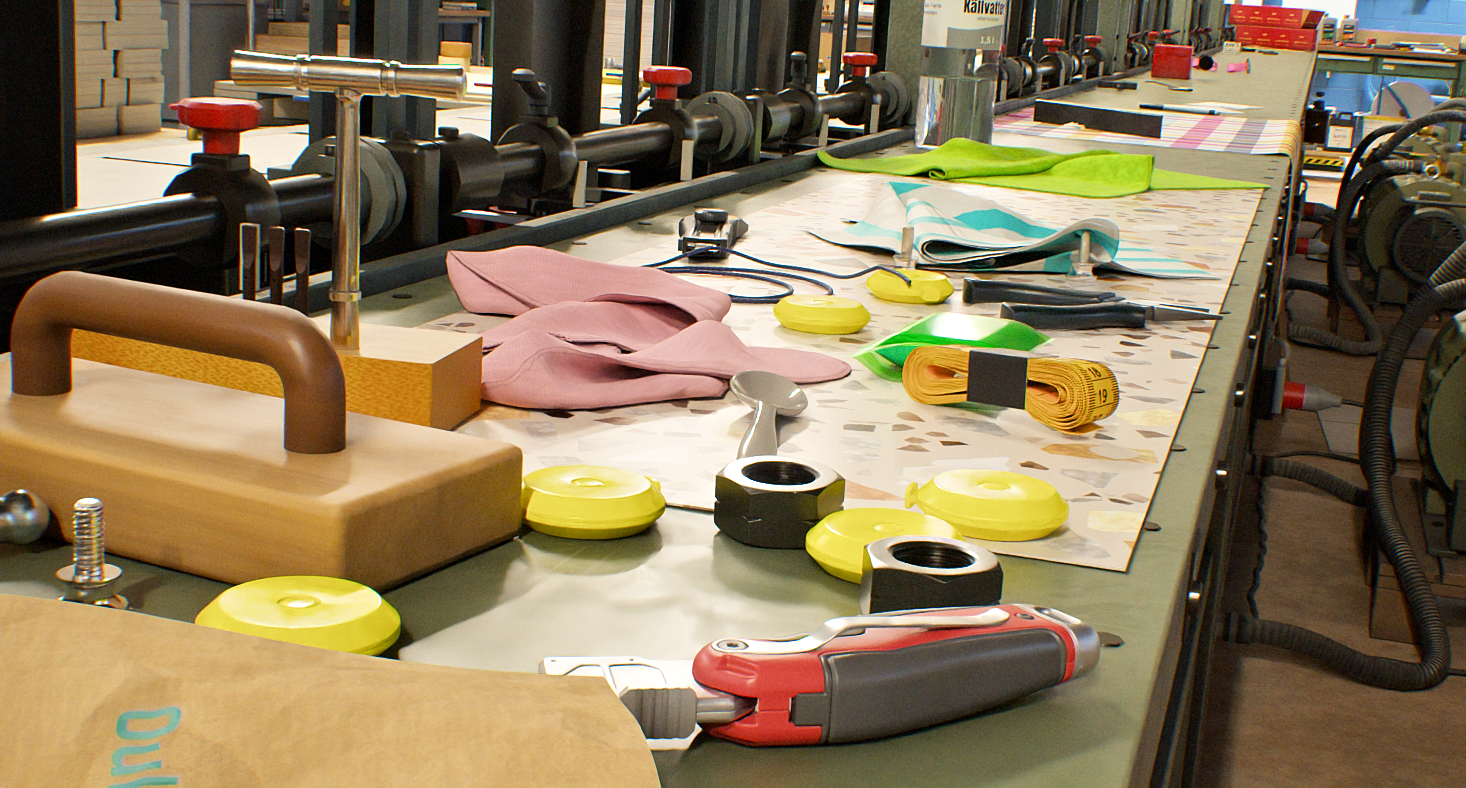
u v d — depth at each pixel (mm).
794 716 423
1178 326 1022
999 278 1156
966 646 443
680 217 1364
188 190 886
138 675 367
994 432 745
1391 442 4375
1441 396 3462
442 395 679
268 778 339
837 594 538
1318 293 7167
